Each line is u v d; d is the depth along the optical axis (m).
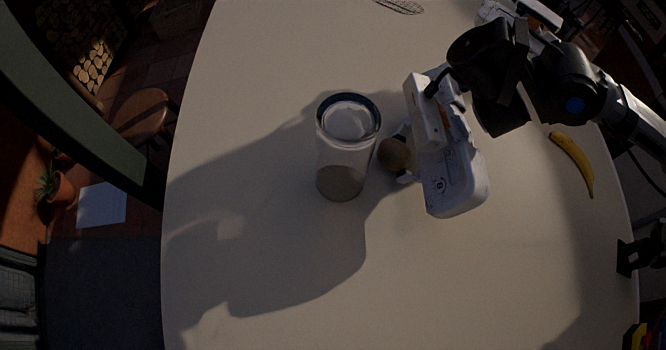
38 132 0.189
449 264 0.322
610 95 0.126
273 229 0.340
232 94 0.427
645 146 0.119
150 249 1.126
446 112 0.272
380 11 0.534
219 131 0.397
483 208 0.352
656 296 0.386
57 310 0.911
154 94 0.938
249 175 0.369
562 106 0.162
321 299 0.306
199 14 1.786
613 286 0.279
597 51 2.187
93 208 1.194
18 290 0.730
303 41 0.481
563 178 0.373
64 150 0.241
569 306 0.280
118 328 0.944
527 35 0.154
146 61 1.669
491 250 0.327
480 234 0.337
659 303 0.329
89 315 0.944
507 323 0.283
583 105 0.145
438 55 0.476
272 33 0.493
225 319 0.292
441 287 0.310
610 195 0.359
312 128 0.399
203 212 0.346
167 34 1.735
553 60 0.160
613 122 0.138
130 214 1.193
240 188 0.361
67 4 0.835
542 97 0.171
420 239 0.335
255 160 0.378
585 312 0.270
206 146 0.387
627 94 0.121
